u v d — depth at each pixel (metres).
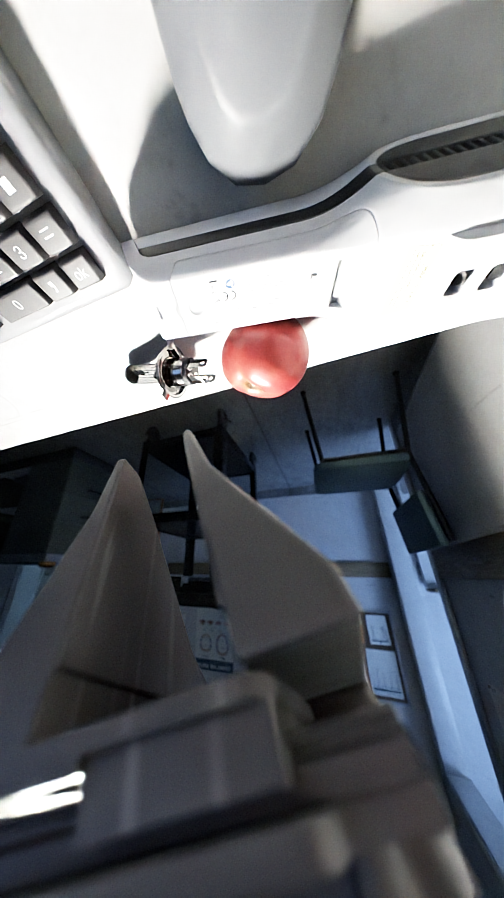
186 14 0.071
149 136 0.110
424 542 1.042
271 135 0.091
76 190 0.117
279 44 0.073
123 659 0.063
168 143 0.112
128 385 0.257
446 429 0.966
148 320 0.191
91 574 0.063
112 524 0.078
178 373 0.197
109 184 0.124
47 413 0.304
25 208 0.121
